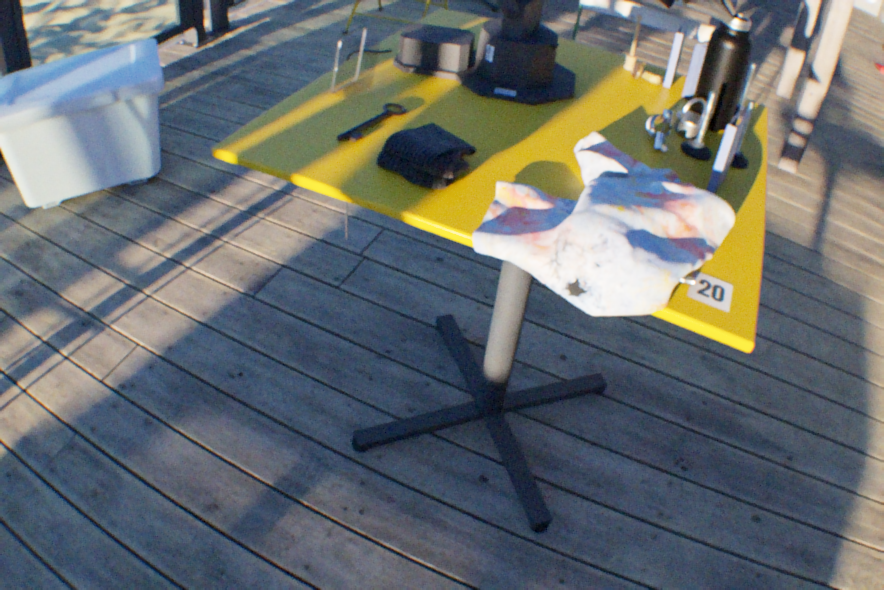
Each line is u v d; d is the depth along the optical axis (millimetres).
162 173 2081
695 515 1285
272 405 1430
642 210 683
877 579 1139
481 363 1571
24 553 1072
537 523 1229
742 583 1159
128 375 1448
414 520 1252
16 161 1699
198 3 2816
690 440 1434
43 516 1143
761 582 1158
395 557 1189
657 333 1690
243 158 799
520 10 915
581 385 1495
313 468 1321
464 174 801
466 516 1267
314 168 788
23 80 1748
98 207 1924
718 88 918
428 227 729
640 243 650
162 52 2880
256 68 2737
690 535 1248
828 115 3055
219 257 1783
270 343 1566
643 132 936
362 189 761
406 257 1839
